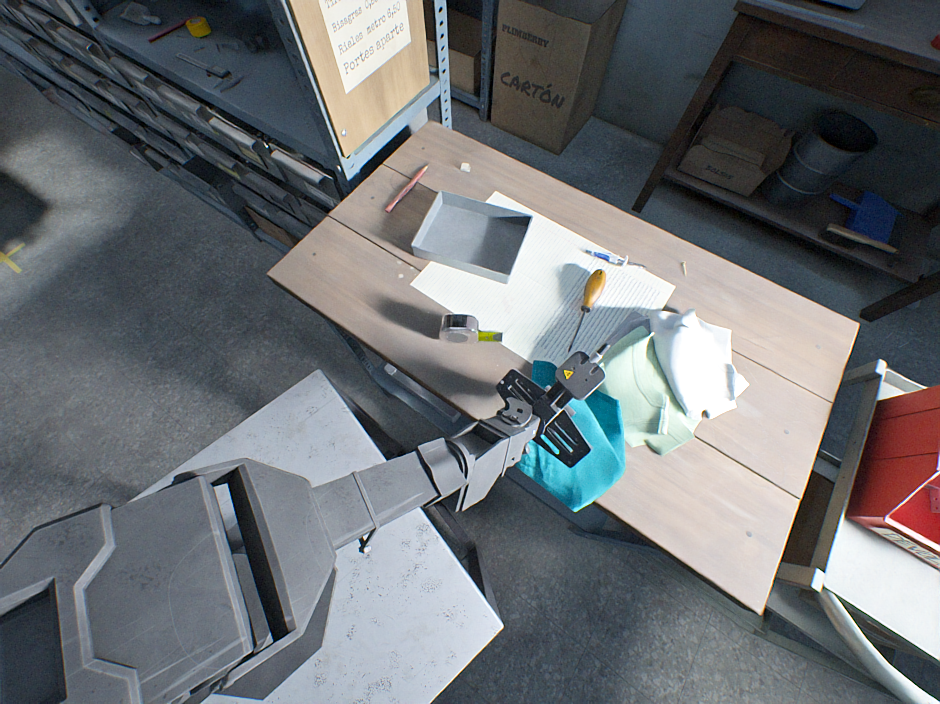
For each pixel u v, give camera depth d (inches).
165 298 70.08
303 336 66.52
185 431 60.23
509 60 72.84
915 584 22.65
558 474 23.16
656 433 23.15
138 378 63.92
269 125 34.76
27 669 6.13
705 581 21.65
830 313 27.25
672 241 29.99
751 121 68.23
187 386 63.21
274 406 24.22
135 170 83.24
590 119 87.27
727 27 62.81
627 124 84.42
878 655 18.14
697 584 45.55
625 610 49.87
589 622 49.42
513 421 16.35
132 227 76.89
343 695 18.44
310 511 8.98
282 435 23.48
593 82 75.70
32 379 64.17
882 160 64.23
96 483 57.32
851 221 64.21
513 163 33.63
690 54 68.39
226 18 41.67
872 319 65.06
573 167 81.41
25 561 6.27
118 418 61.24
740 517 22.11
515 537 53.49
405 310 27.93
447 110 40.42
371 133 32.36
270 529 8.22
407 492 11.29
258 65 38.26
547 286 28.52
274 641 7.84
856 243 62.39
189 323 67.92
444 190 32.51
